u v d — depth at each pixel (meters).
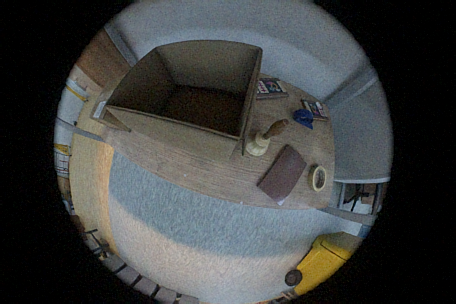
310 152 0.284
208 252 0.363
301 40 0.161
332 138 0.299
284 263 0.299
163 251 0.340
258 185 0.251
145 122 0.108
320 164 0.272
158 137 0.160
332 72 0.193
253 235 0.396
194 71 0.248
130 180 0.456
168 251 0.345
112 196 0.410
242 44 0.136
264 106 0.322
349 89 0.159
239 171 0.272
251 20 0.163
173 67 0.235
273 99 0.331
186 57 0.195
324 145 0.290
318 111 0.310
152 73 0.199
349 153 0.248
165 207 0.431
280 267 0.288
